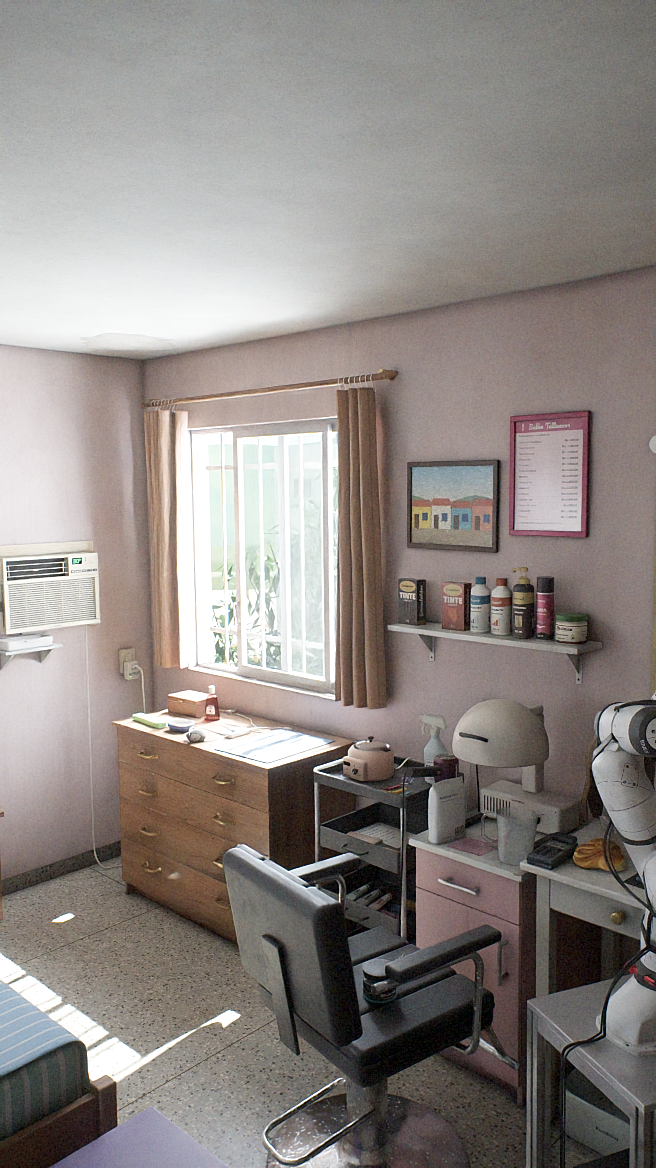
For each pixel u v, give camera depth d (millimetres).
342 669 3487
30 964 3550
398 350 3380
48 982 3419
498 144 1721
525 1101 2715
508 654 3155
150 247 2416
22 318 3390
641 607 2806
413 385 3345
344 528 3443
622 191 2006
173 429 4233
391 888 3413
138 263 2584
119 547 4466
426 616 3392
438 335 3249
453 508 3255
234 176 1878
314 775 3234
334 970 2086
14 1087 2102
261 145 1712
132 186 1935
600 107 1564
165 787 3829
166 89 1473
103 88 1469
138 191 1967
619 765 1940
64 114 1568
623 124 1638
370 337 3468
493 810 3011
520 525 3069
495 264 2638
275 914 2212
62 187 1940
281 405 3838
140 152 1743
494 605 3042
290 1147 2525
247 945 2396
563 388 2927
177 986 3376
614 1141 2489
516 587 2977
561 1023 2031
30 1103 2131
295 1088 2801
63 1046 2208
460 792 2843
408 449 3385
